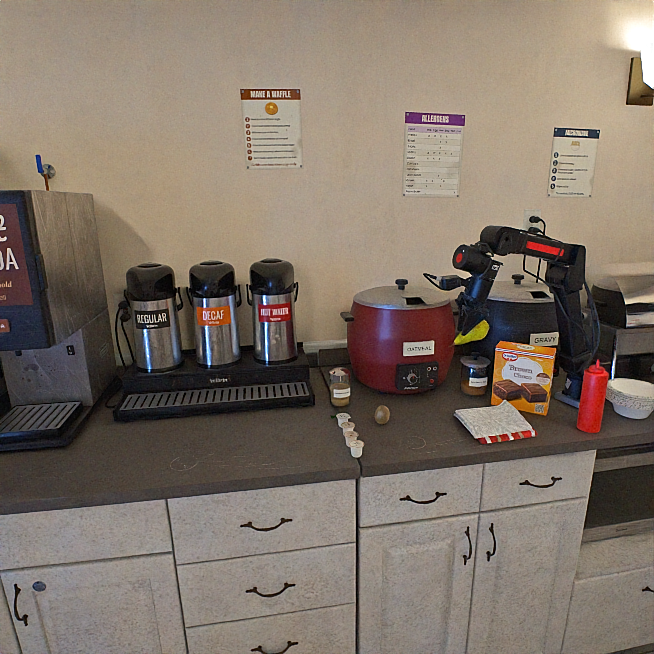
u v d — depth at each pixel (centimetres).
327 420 125.0
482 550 119.0
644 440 115.1
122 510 98.9
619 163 169.4
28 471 101.9
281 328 139.1
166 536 102.4
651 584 134.1
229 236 152.6
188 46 136.4
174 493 96.7
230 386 139.7
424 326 130.2
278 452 109.2
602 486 135.5
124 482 97.8
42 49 130.1
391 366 132.7
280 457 107.0
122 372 155.8
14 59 129.5
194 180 146.3
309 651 118.0
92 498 93.9
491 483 113.9
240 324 160.8
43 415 117.5
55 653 105.9
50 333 104.5
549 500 118.6
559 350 140.3
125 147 140.5
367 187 156.1
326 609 115.4
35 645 104.0
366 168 154.4
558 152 164.0
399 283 141.1
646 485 138.6
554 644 133.5
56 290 108.8
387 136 152.9
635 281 139.5
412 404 134.0
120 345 155.6
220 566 106.8
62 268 112.9
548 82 157.3
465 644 127.1
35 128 135.0
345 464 103.7
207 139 143.9
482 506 115.4
